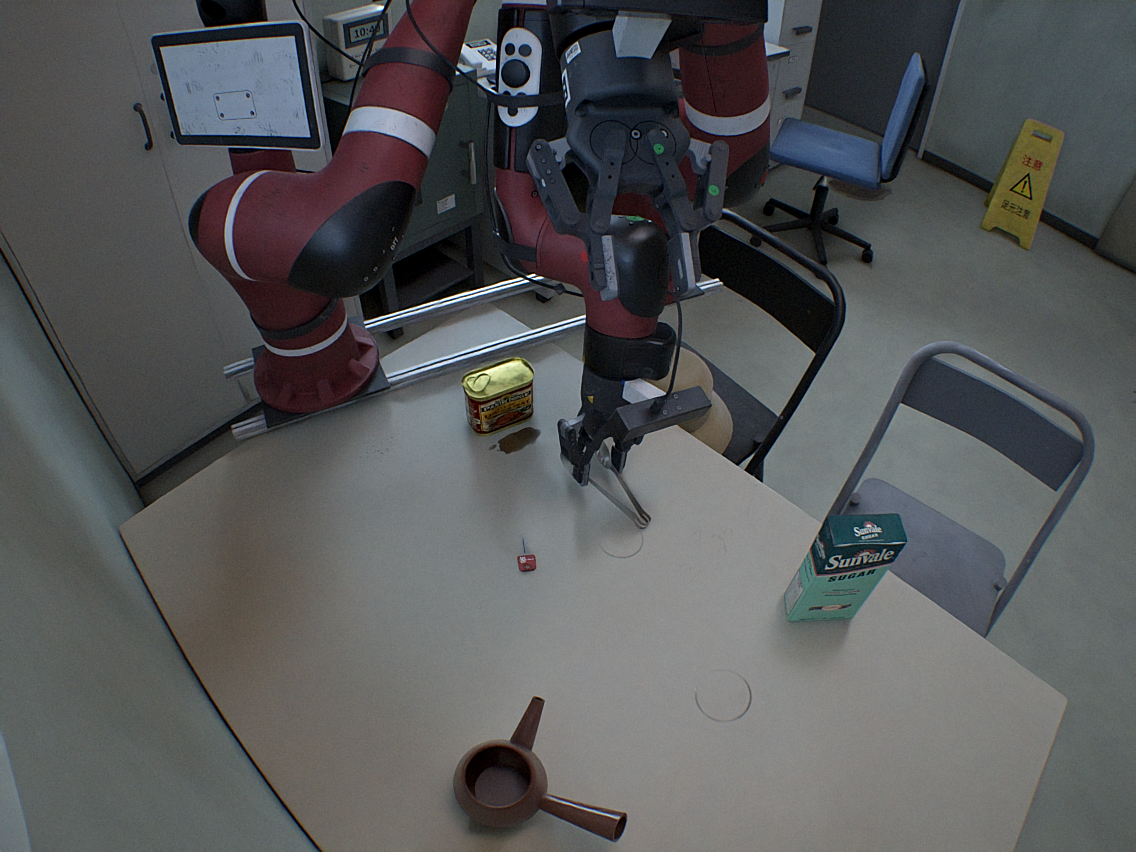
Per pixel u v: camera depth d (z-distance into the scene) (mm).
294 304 882
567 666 741
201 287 1578
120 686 377
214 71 662
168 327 1558
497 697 713
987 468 1850
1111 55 2442
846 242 2723
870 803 611
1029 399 2073
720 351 2191
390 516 880
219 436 1896
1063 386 2129
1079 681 1341
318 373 968
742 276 1338
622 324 741
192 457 1836
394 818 609
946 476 1829
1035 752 628
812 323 1225
